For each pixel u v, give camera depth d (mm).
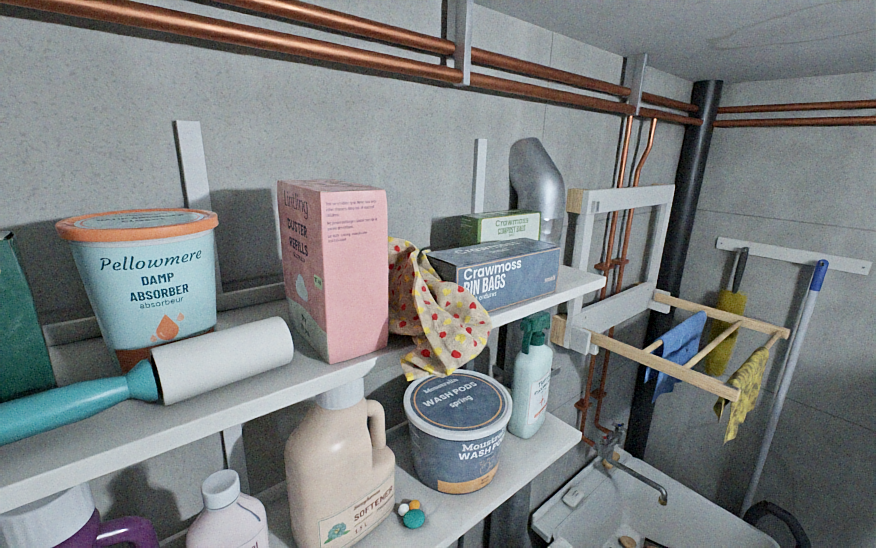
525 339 718
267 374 369
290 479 508
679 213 1450
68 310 446
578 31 846
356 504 534
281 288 545
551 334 1144
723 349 1434
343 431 506
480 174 796
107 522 397
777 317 1369
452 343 366
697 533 1444
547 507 1341
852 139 1166
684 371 898
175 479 565
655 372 1132
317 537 512
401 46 632
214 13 468
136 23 386
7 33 371
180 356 314
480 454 615
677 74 1251
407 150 686
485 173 821
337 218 354
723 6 679
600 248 1219
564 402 1308
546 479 1358
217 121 495
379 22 565
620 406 1655
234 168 520
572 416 1374
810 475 1368
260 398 336
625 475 1590
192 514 592
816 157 1231
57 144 410
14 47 376
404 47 636
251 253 559
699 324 1214
